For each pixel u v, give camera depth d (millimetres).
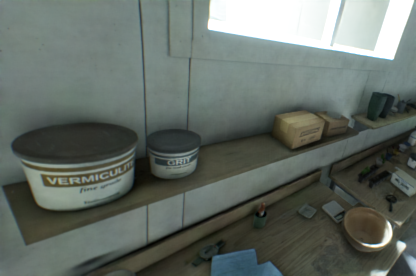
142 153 793
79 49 594
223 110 945
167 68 738
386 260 1332
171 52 722
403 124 2855
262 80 1025
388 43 1852
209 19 756
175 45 722
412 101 2733
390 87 2091
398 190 1981
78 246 786
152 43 686
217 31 789
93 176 567
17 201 577
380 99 1689
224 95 920
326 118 1310
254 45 911
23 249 694
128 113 717
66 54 583
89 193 581
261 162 948
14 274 707
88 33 593
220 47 823
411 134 2948
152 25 669
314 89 1318
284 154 1046
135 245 923
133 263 919
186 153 728
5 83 544
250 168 909
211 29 772
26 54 546
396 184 2017
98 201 602
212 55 814
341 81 1482
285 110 1215
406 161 2502
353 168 2067
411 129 3229
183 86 795
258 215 1290
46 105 597
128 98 701
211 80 856
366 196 1781
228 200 1185
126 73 673
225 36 815
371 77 1752
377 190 1890
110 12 603
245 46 885
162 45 704
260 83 1024
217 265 1039
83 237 784
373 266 1273
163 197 692
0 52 523
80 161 535
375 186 1930
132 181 669
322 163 1756
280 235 1265
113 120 699
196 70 803
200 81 829
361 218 1465
